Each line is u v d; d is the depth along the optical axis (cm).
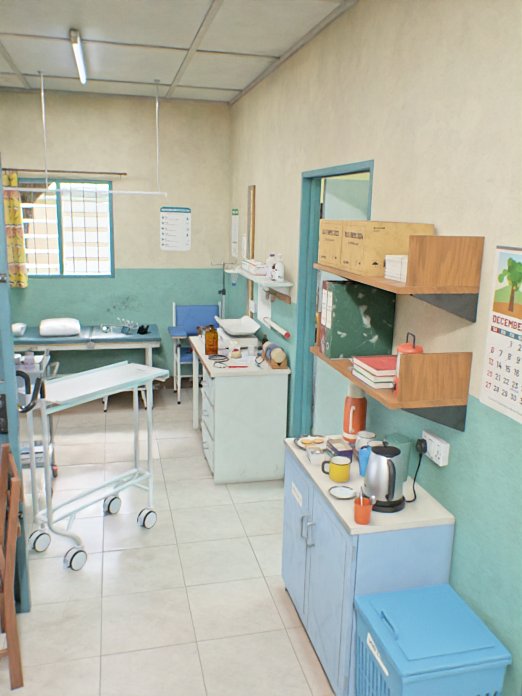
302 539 262.4
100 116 559.0
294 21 330.1
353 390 277.4
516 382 180.1
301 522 252.0
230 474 416.0
